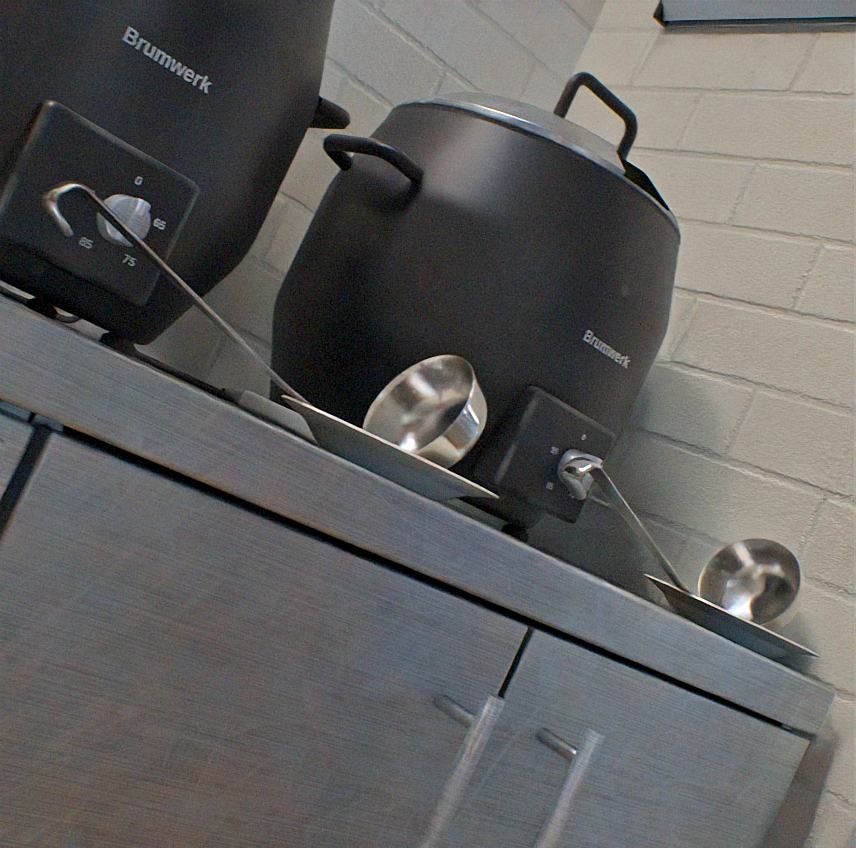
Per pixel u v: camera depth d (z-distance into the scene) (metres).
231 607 0.643
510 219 0.986
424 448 0.756
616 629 0.815
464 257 0.985
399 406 0.830
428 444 0.755
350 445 0.737
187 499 0.614
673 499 1.193
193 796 0.658
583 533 1.258
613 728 0.840
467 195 0.994
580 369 1.008
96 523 0.589
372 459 0.735
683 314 1.267
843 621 1.025
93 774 0.620
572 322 0.996
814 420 1.113
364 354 1.003
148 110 0.753
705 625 0.988
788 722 0.954
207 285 0.878
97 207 0.660
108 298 0.805
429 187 1.006
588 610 0.795
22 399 0.553
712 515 1.155
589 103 1.491
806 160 1.225
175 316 0.882
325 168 1.369
